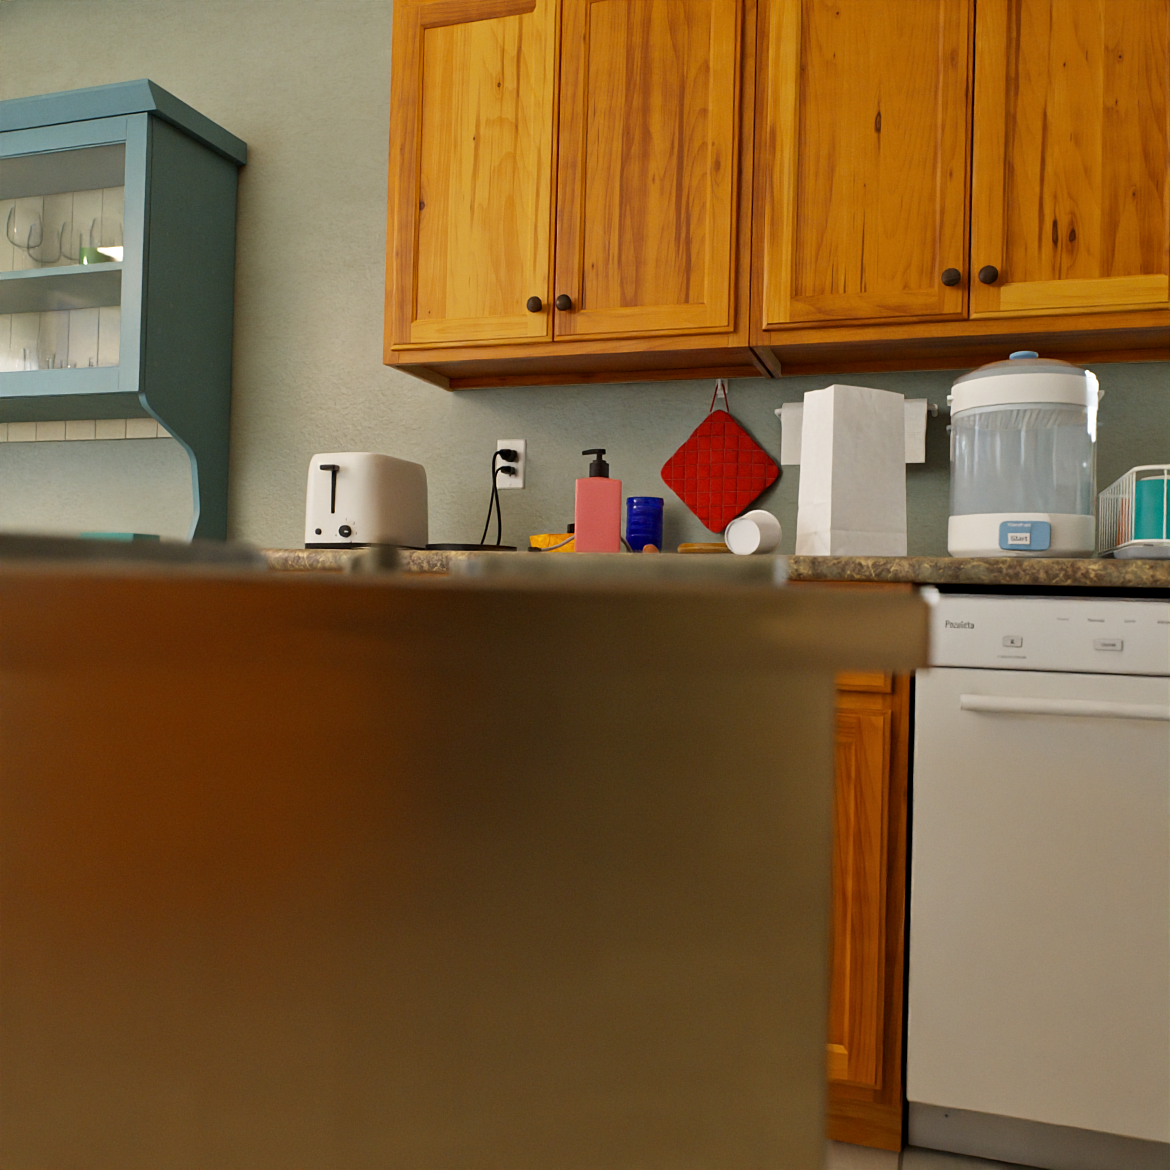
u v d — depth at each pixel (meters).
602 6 2.078
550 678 0.470
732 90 1.987
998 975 1.546
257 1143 0.437
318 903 0.444
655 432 2.357
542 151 2.103
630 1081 0.478
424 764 0.455
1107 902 1.503
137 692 0.426
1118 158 1.786
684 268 2.016
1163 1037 1.478
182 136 2.508
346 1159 0.446
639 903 0.480
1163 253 1.760
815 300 1.931
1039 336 1.961
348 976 0.447
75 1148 0.419
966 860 1.563
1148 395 2.052
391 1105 0.451
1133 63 1.782
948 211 1.862
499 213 2.138
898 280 1.894
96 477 2.836
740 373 2.276
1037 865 1.533
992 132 1.842
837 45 1.935
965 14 1.860
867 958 1.586
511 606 0.435
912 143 1.891
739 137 1.998
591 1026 0.474
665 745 0.483
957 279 1.830
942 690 1.578
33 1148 0.415
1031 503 2.113
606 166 2.069
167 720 0.429
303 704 0.442
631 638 0.448
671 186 2.028
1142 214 1.773
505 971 0.464
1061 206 1.812
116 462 2.816
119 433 2.793
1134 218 1.777
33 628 0.389
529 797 0.467
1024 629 1.540
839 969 1.605
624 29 2.063
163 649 0.400
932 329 1.886
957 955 1.564
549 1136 0.468
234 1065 0.435
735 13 1.988
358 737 0.448
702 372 2.302
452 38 2.178
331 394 2.617
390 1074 0.451
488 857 0.462
